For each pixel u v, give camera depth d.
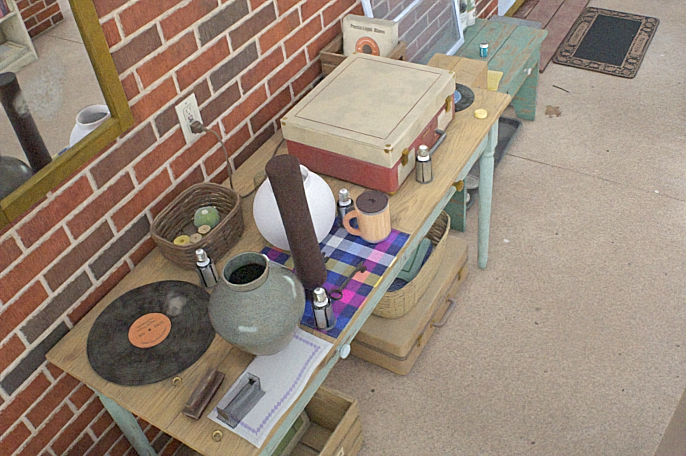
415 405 2.133
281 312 1.298
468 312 2.388
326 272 1.488
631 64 3.469
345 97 1.847
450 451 2.000
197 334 1.488
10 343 1.415
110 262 1.617
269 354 1.388
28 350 1.468
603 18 3.875
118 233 1.618
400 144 1.699
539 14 3.898
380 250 1.626
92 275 1.581
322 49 2.142
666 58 3.502
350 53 2.202
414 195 1.763
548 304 2.372
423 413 2.108
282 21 1.942
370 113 1.775
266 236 1.581
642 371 2.121
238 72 1.837
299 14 2.009
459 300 2.433
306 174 1.571
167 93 1.624
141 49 1.511
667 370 2.111
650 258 2.474
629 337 2.225
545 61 3.549
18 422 1.493
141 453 1.829
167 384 1.401
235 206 1.651
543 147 3.039
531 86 3.077
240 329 1.287
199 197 1.762
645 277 2.409
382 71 1.930
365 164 1.736
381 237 1.628
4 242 1.334
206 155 1.825
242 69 1.848
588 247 2.553
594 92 3.326
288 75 2.047
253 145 1.994
